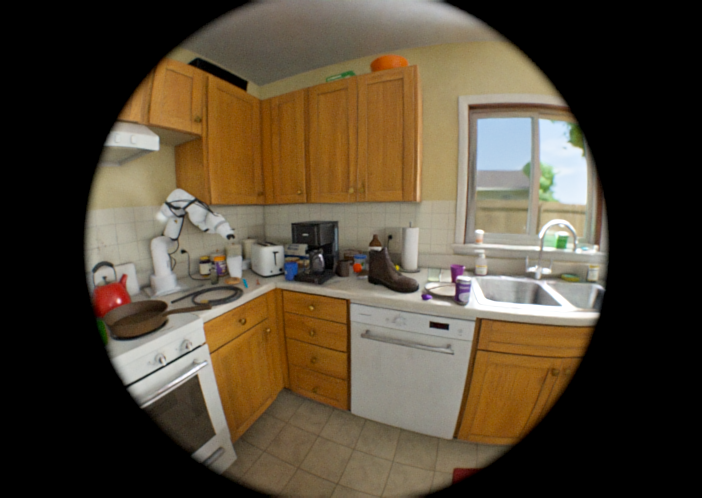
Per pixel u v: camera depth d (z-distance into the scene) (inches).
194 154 47.91
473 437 41.23
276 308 56.28
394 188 50.90
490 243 58.19
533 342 35.01
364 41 52.95
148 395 23.83
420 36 49.86
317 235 47.96
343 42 53.36
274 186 62.95
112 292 31.93
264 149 63.21
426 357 42.35
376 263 48.48
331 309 49.14
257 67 62.70
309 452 45.05
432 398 43.17
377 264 48.38
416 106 46.62
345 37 51.35
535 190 52.16
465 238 58.28
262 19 42.60
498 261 54.98
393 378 45.80
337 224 55.20
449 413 42.24
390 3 38.96
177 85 38.38
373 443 47.30
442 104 54.88
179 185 51.62
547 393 34.44
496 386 38.45
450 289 44.51
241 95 53.46
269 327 54.20
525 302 49.38
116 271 38.74
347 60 61.59
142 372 25.47
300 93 55.46
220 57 55.20
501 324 36.55
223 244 67.04
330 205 71.52
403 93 46.46
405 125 47.50
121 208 41.12
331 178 56.33
